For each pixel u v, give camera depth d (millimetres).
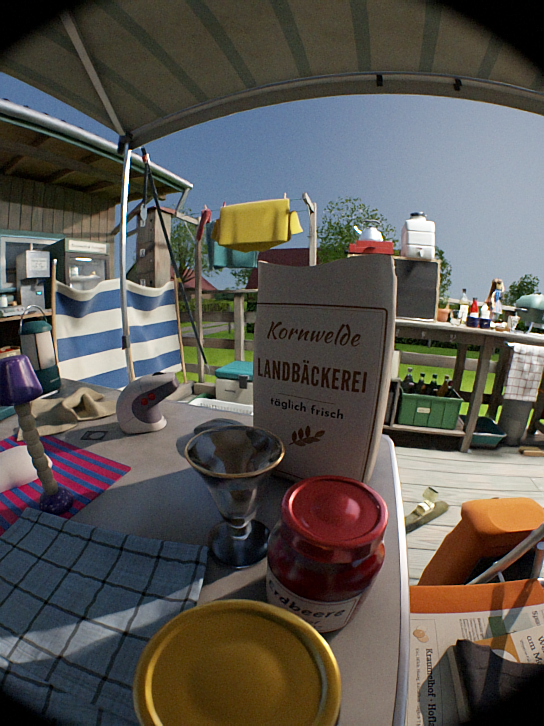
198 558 181
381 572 172
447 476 1253
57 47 381
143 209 1243
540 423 1455
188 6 357
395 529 216
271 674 53
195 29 459
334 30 453
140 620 127
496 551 408
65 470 287
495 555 411
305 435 270
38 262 2069
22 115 948
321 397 251
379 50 503
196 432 395
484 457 1372
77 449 339
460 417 1753
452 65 463
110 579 155
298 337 253
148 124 990
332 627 121
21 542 164
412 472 1332
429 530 914
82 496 247
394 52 494
